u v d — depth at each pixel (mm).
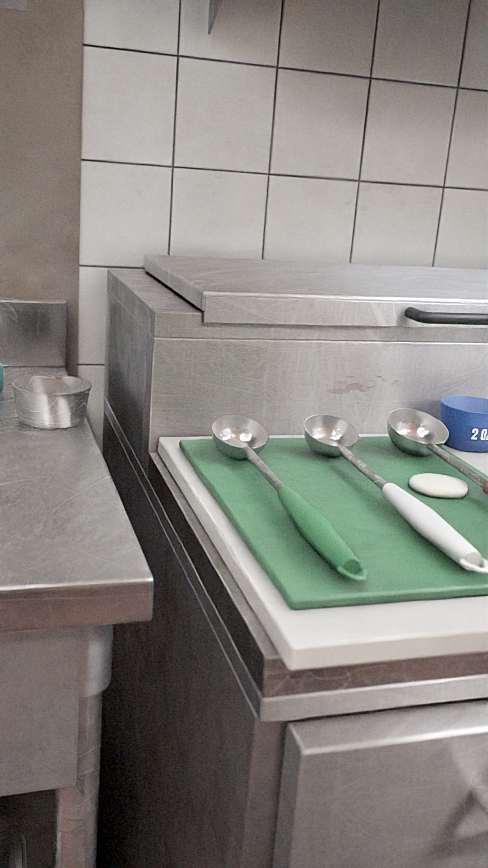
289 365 1033
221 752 722
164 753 949
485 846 681
